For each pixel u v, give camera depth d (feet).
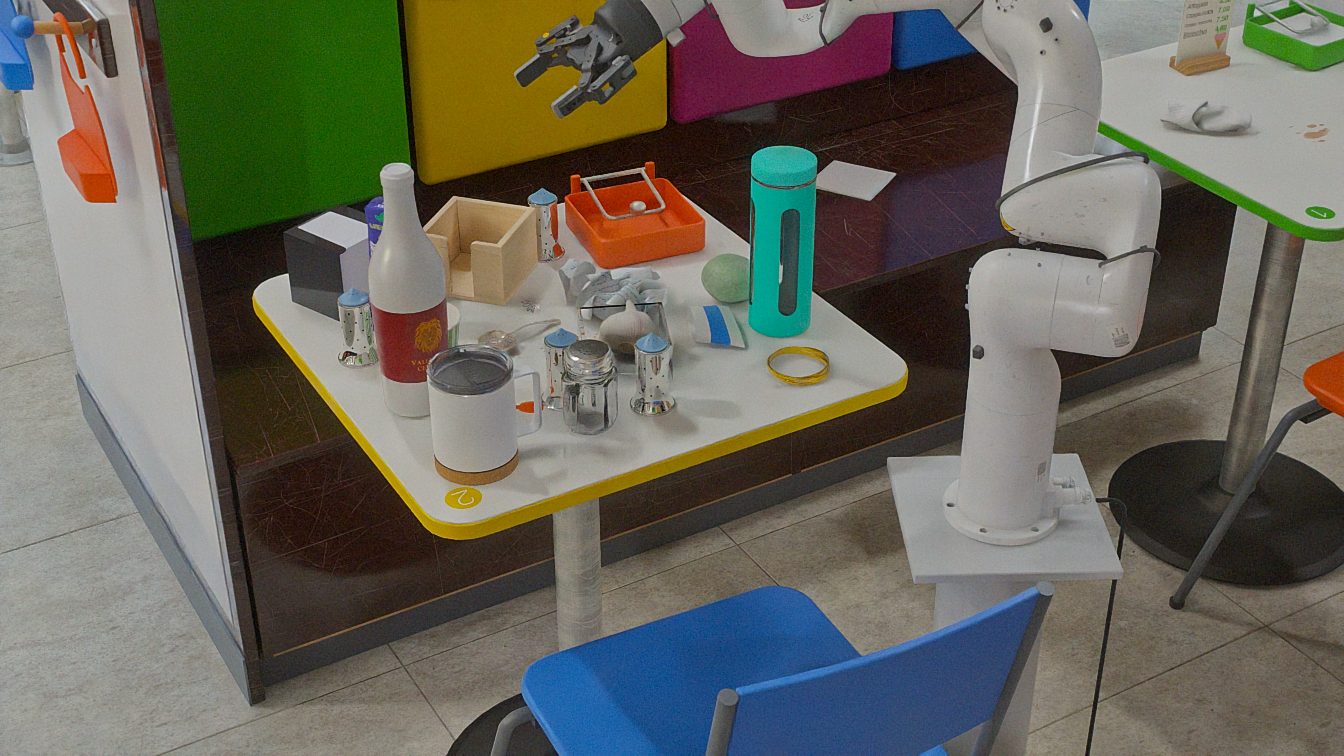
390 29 9.129
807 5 10.403
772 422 6.512
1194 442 10.642
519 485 6.182
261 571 8.498
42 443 10.802
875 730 5.506
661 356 6.447
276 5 8.762
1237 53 9.480
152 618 9.416
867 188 10.464
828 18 6.759
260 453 8.192
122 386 9.588
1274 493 10.134
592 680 6.787
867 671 5.230
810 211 6.780
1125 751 8.562
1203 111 8.599
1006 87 11.696
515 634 9.299
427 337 6.373
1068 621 9.374
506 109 9.692
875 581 9.660
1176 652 9.164
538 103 9.777
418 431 6.467
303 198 9.314
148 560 9.833
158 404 8.824
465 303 7.253
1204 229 10.918
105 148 7.674
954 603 6.563
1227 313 12.078
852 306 9.692
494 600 9.474
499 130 9.729
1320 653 9.154
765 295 6.931
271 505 8.356
